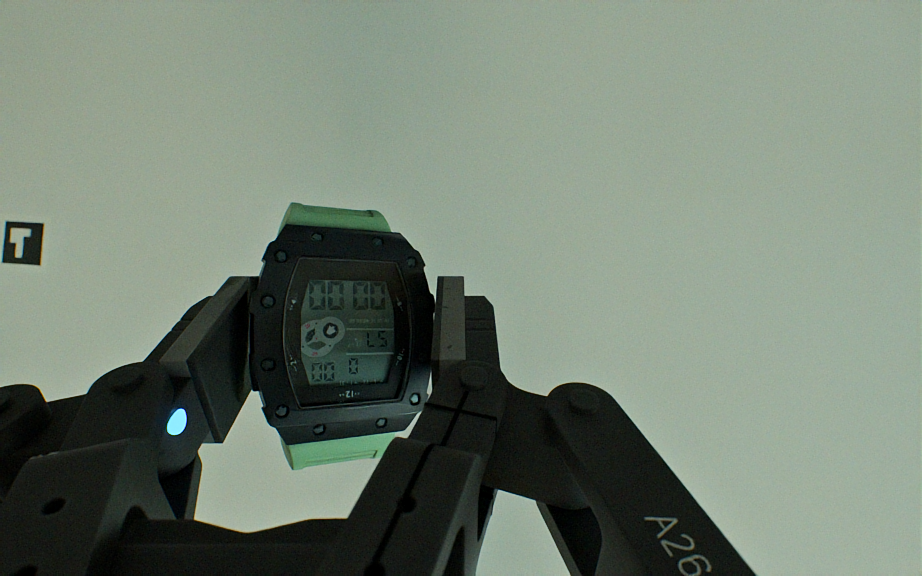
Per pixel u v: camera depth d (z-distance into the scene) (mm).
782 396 300
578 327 313
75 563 54
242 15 340
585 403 81
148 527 66
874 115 299
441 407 82
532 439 83
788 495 299
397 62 329
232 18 341
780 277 302
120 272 344
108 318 345
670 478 71
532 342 316
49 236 350
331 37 333
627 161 312
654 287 309
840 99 301
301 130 334
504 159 320
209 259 338
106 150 348
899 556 292
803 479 298
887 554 293
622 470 72
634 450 75
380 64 330
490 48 323
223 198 338
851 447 296
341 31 333
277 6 338
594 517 87
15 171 354
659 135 311
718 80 308
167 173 343
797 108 303
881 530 293
